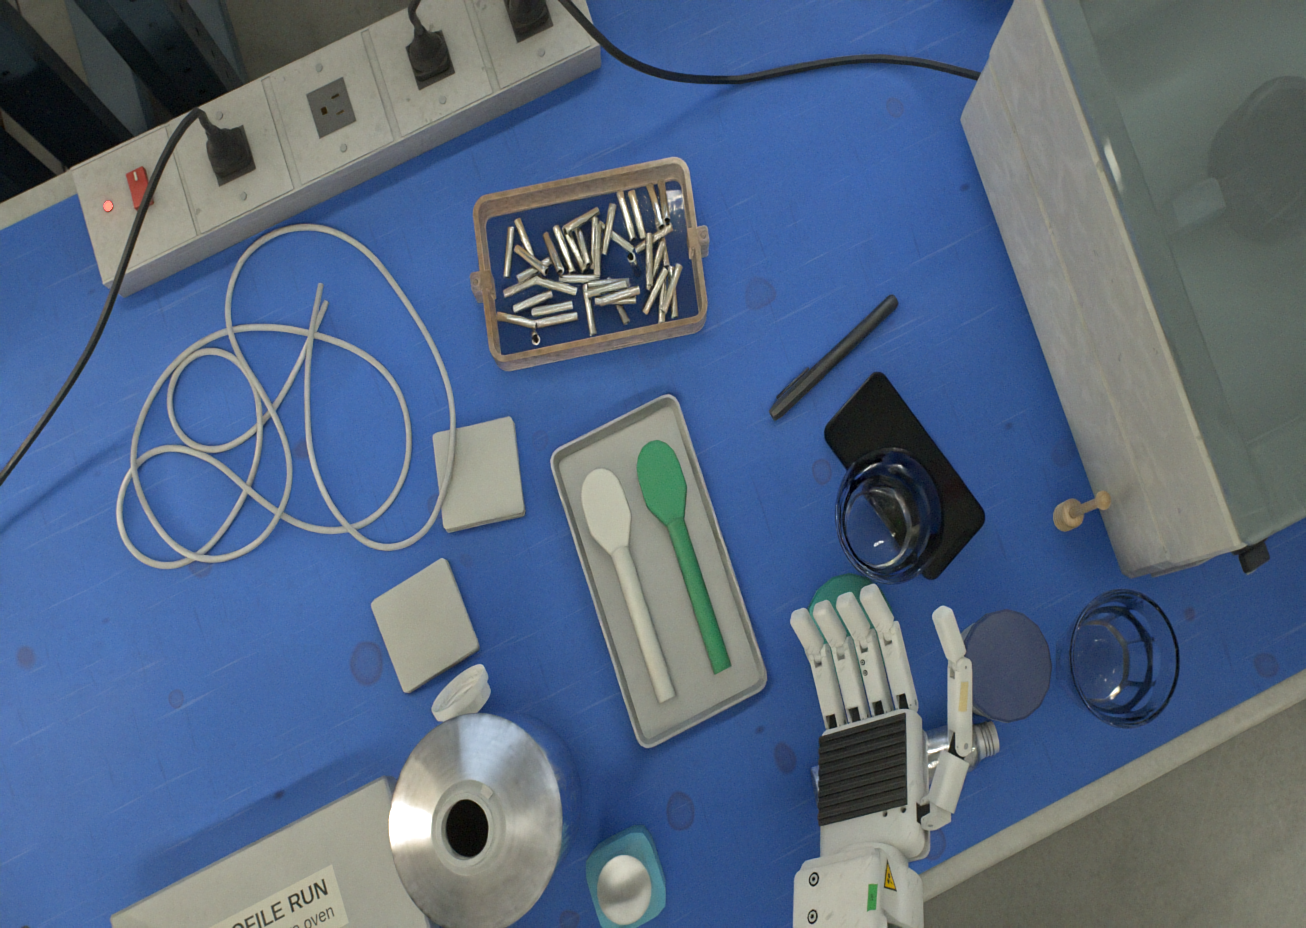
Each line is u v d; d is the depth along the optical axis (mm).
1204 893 1982
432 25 1176
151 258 1152
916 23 1229
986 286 1202
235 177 1159
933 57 1225
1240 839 1991
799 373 1192
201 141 1163
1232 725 1164
